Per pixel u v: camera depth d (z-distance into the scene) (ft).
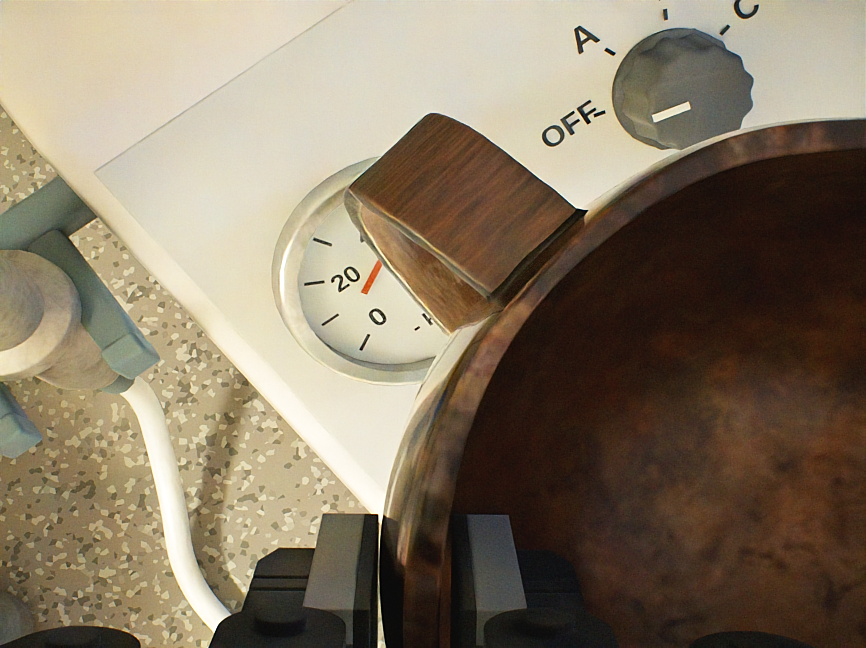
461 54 1.205
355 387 1.292
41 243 1.225
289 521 1.581
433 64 1.202
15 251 1.204
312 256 1.228
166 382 1.647
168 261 1.205
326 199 1.192
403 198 0.541
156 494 1.613
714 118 1.228
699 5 1.248
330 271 1.238
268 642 0.456
